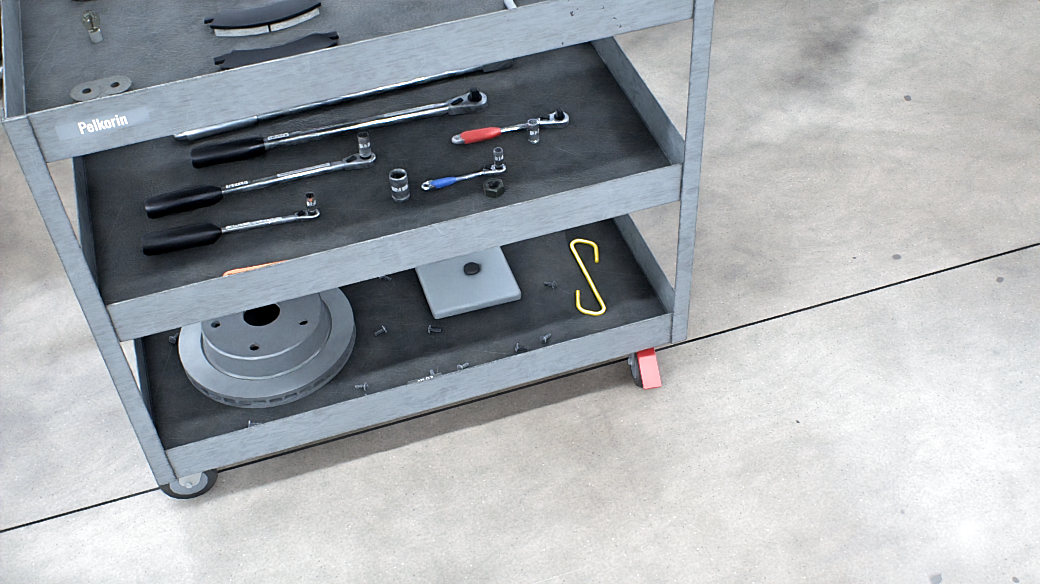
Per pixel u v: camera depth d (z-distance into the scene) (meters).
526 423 2.170
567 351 2.047
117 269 1.824
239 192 1.919
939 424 2.128
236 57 1.593
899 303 2.335
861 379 2.208
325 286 1.773
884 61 2.888
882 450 2.095
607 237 2.307
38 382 2.288
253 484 2.102
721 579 1.933
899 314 2.315
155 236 1.815
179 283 1.797
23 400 2.259
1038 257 2.406
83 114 1.458
